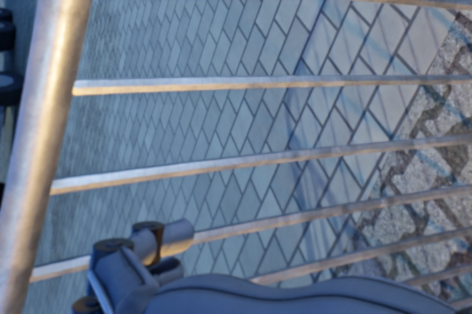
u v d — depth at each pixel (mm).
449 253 1412
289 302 120
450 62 1440
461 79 715
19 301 539
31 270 531
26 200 476
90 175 518
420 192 838
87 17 419
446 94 1446
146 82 486
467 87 1388
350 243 1752
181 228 199
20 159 458
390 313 111
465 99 1392
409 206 1540
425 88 1511
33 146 451
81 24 416
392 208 1596
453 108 1423
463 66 1402
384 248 867
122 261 159
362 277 123
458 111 1409
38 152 455
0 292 519
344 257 824
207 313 123
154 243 186
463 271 1044
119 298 140
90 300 172
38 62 419
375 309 112
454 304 1114
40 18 406
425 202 1489
